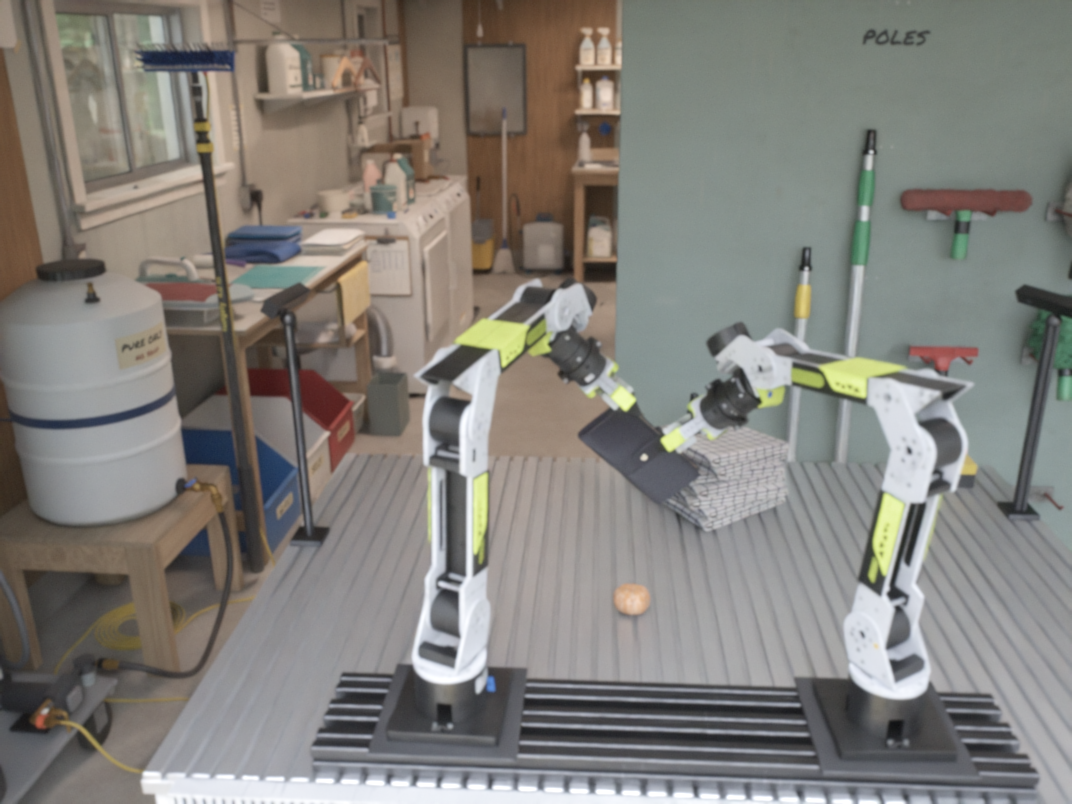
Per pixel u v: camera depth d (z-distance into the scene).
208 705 1.362
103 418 2.657
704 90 2.141
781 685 1.377
